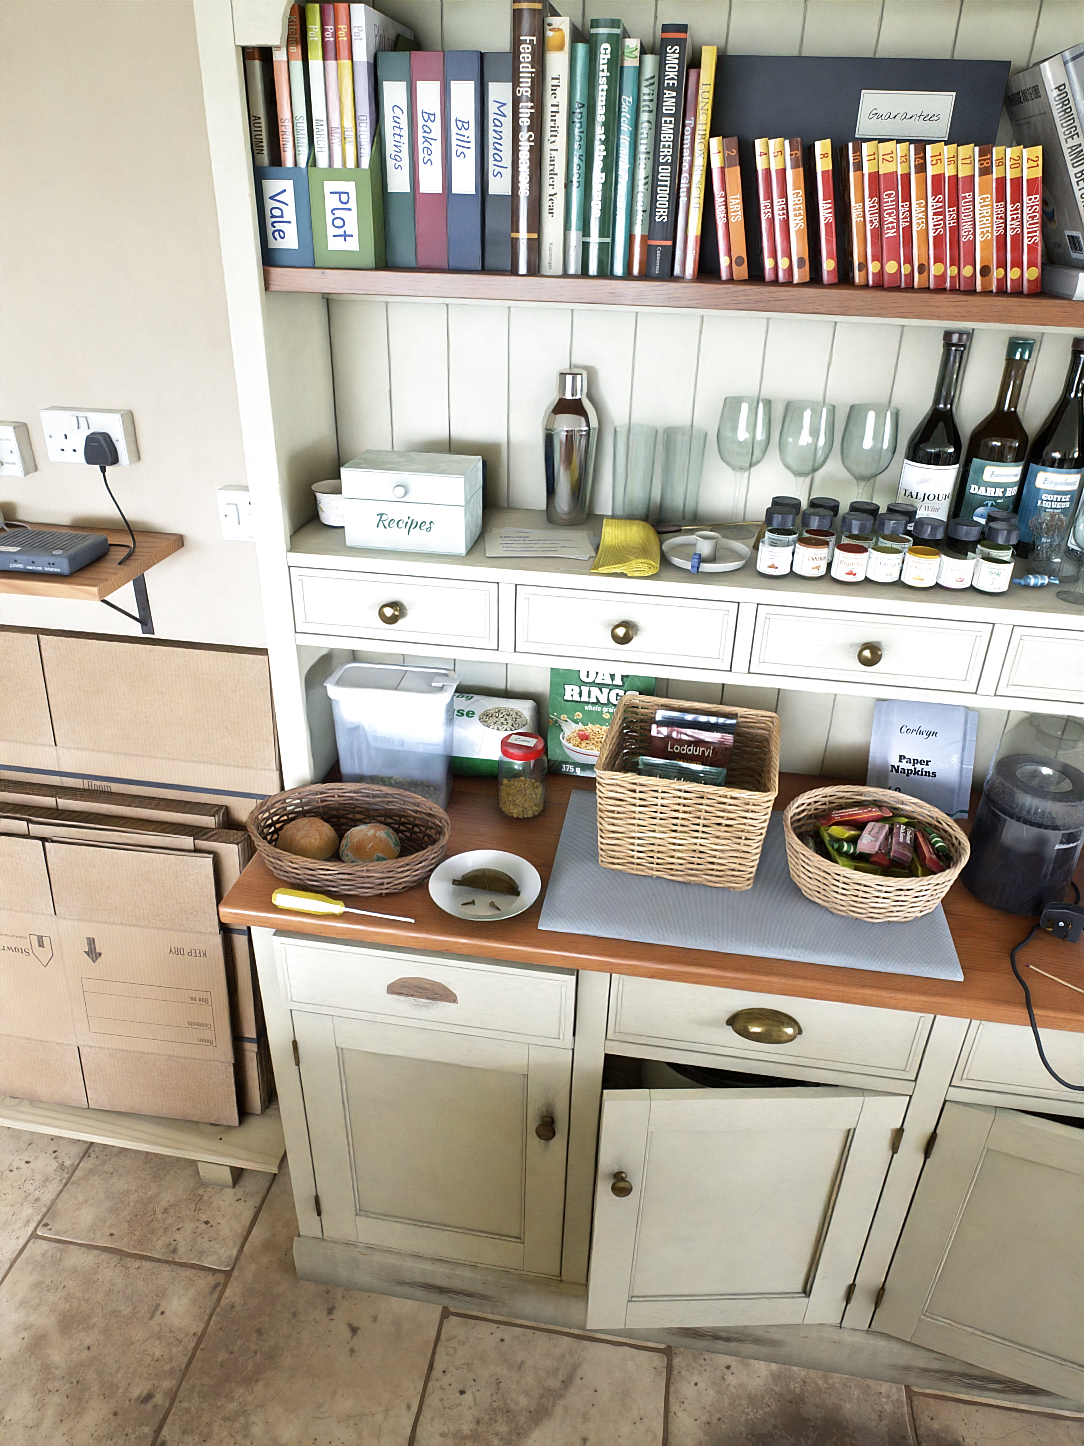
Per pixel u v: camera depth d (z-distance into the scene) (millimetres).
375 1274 1744
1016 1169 1363
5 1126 2065
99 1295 1754
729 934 1312
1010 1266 1448
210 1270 1804
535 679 1695
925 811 1435
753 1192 1454
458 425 1507
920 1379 1639
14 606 1813
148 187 1427
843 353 1372
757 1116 1360
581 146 1127
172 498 1658
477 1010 1369
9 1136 2044
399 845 1436
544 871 1439
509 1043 1427
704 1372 1666
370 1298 1765
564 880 1407
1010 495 1353
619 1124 1358
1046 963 1288
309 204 1169
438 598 1339
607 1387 1641
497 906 1354
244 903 1357
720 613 1282
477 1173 1593
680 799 1327
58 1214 1891
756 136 1200
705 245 1267
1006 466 1328
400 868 1344
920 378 1371
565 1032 1362
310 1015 1466
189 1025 1890
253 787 1833
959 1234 1457
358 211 1164
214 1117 1967
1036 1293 1453
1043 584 1290
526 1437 1570
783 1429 1589
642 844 1387
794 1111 1358
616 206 1158
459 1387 1635
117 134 1399
